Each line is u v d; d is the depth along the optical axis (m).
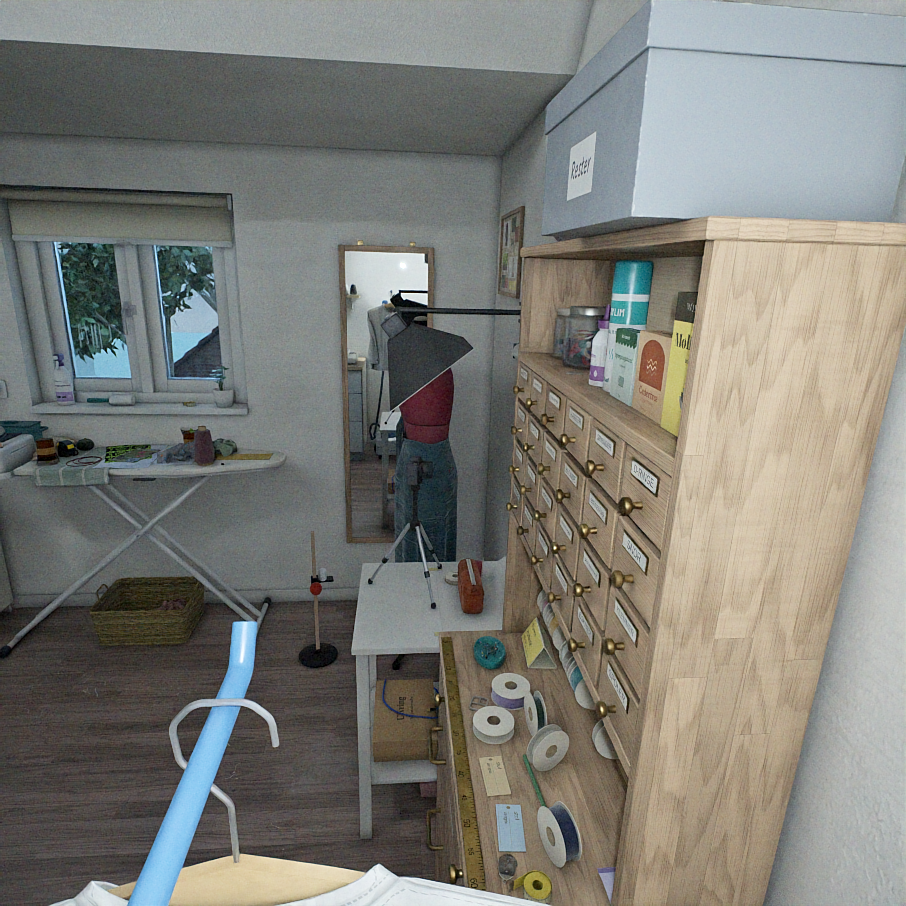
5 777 2.101
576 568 0.883
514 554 1.433
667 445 0.609
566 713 1.230
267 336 2.839
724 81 0.488
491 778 1.065
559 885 0.884
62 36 1.430
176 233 2.708
